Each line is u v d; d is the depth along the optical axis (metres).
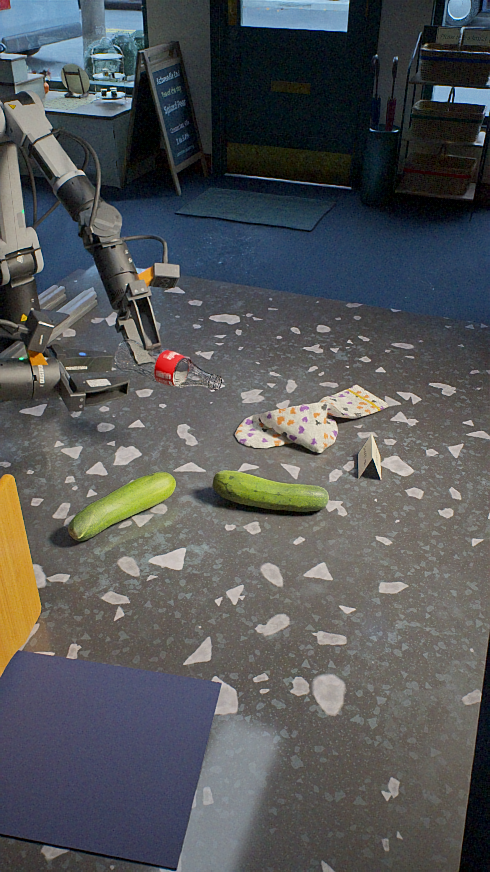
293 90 4.680
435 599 0.932
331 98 4.641
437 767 0.748
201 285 1.718
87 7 6.907
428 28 4.188
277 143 4.898
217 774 0.740
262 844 0.684
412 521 1.052
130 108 4.790
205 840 0.687
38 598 0.895
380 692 0.820
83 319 1.568
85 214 1.145
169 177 5.080
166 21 4.713
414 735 0.777
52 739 0.766
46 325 0.963
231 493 1.056
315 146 4.823
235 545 1.009
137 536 1.022
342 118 4.671
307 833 0.693
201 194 4.743
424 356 1.449
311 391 1.338
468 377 1.384
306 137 4.813
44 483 1.115
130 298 1.096
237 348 1.469
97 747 0.760
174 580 0.955
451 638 0.882
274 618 0.905
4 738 0.767
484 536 1.028
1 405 1.291
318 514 1.063
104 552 0.996
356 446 1.200
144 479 1.051
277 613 0.911
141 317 1.127
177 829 0.692
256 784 0.732
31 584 0.869
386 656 0.860
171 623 0.897
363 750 0.762
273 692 0.818
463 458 1.176
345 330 1.537
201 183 4.972
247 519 1.053
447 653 0.864
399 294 3.535
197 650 0.864
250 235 4.170
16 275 1.389
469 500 1.092
